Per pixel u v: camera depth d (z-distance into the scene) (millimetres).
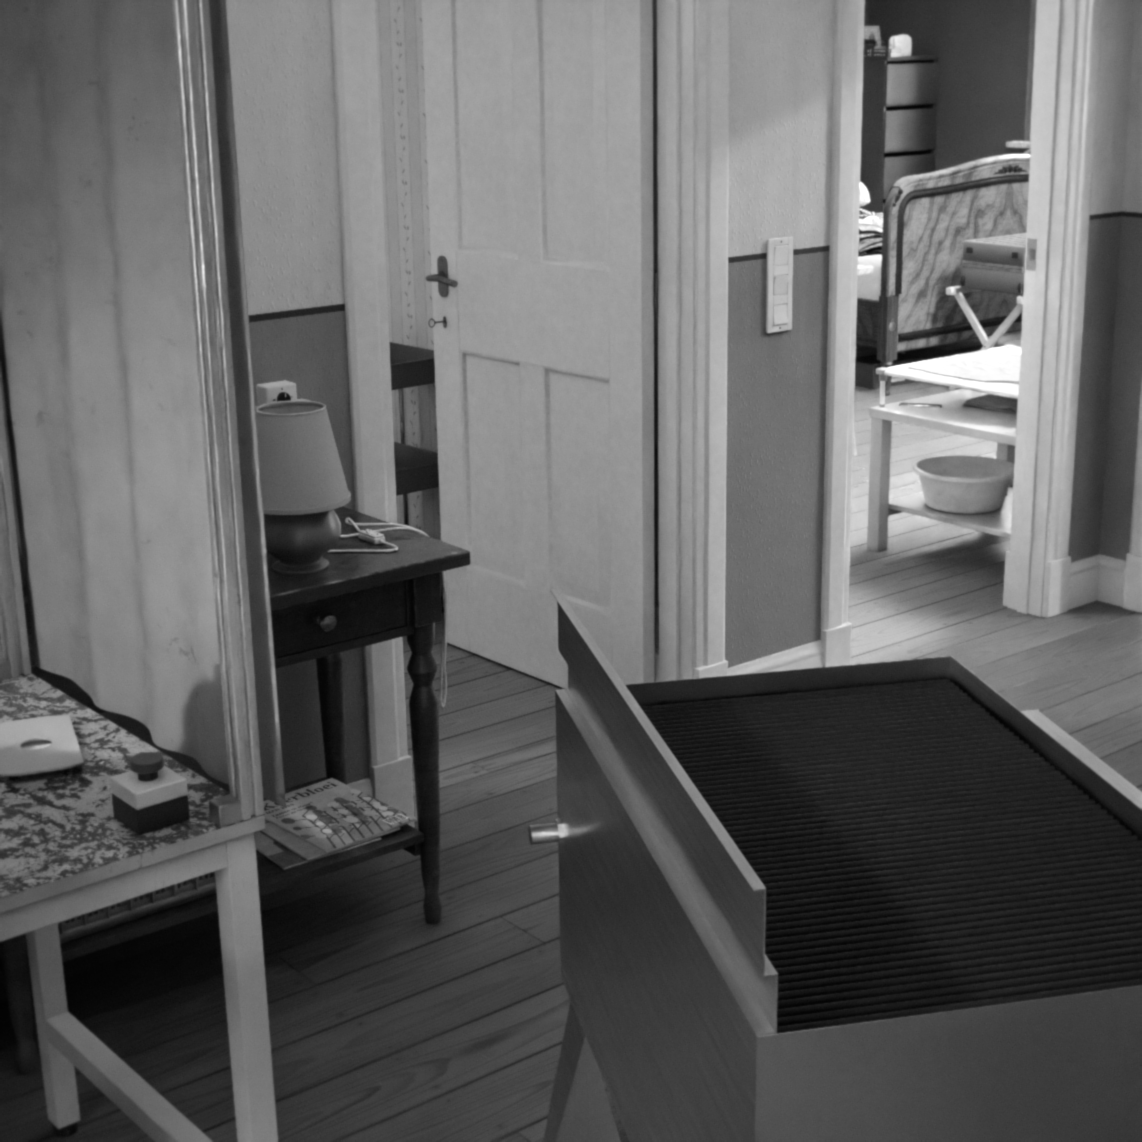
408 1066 3072
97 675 2535
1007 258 8181
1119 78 5029
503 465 4817
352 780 3888
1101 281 5177
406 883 3736
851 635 5206
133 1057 3109
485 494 4904
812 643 4719
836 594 4717
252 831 2189
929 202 8420
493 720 4611
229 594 2097
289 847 3420
